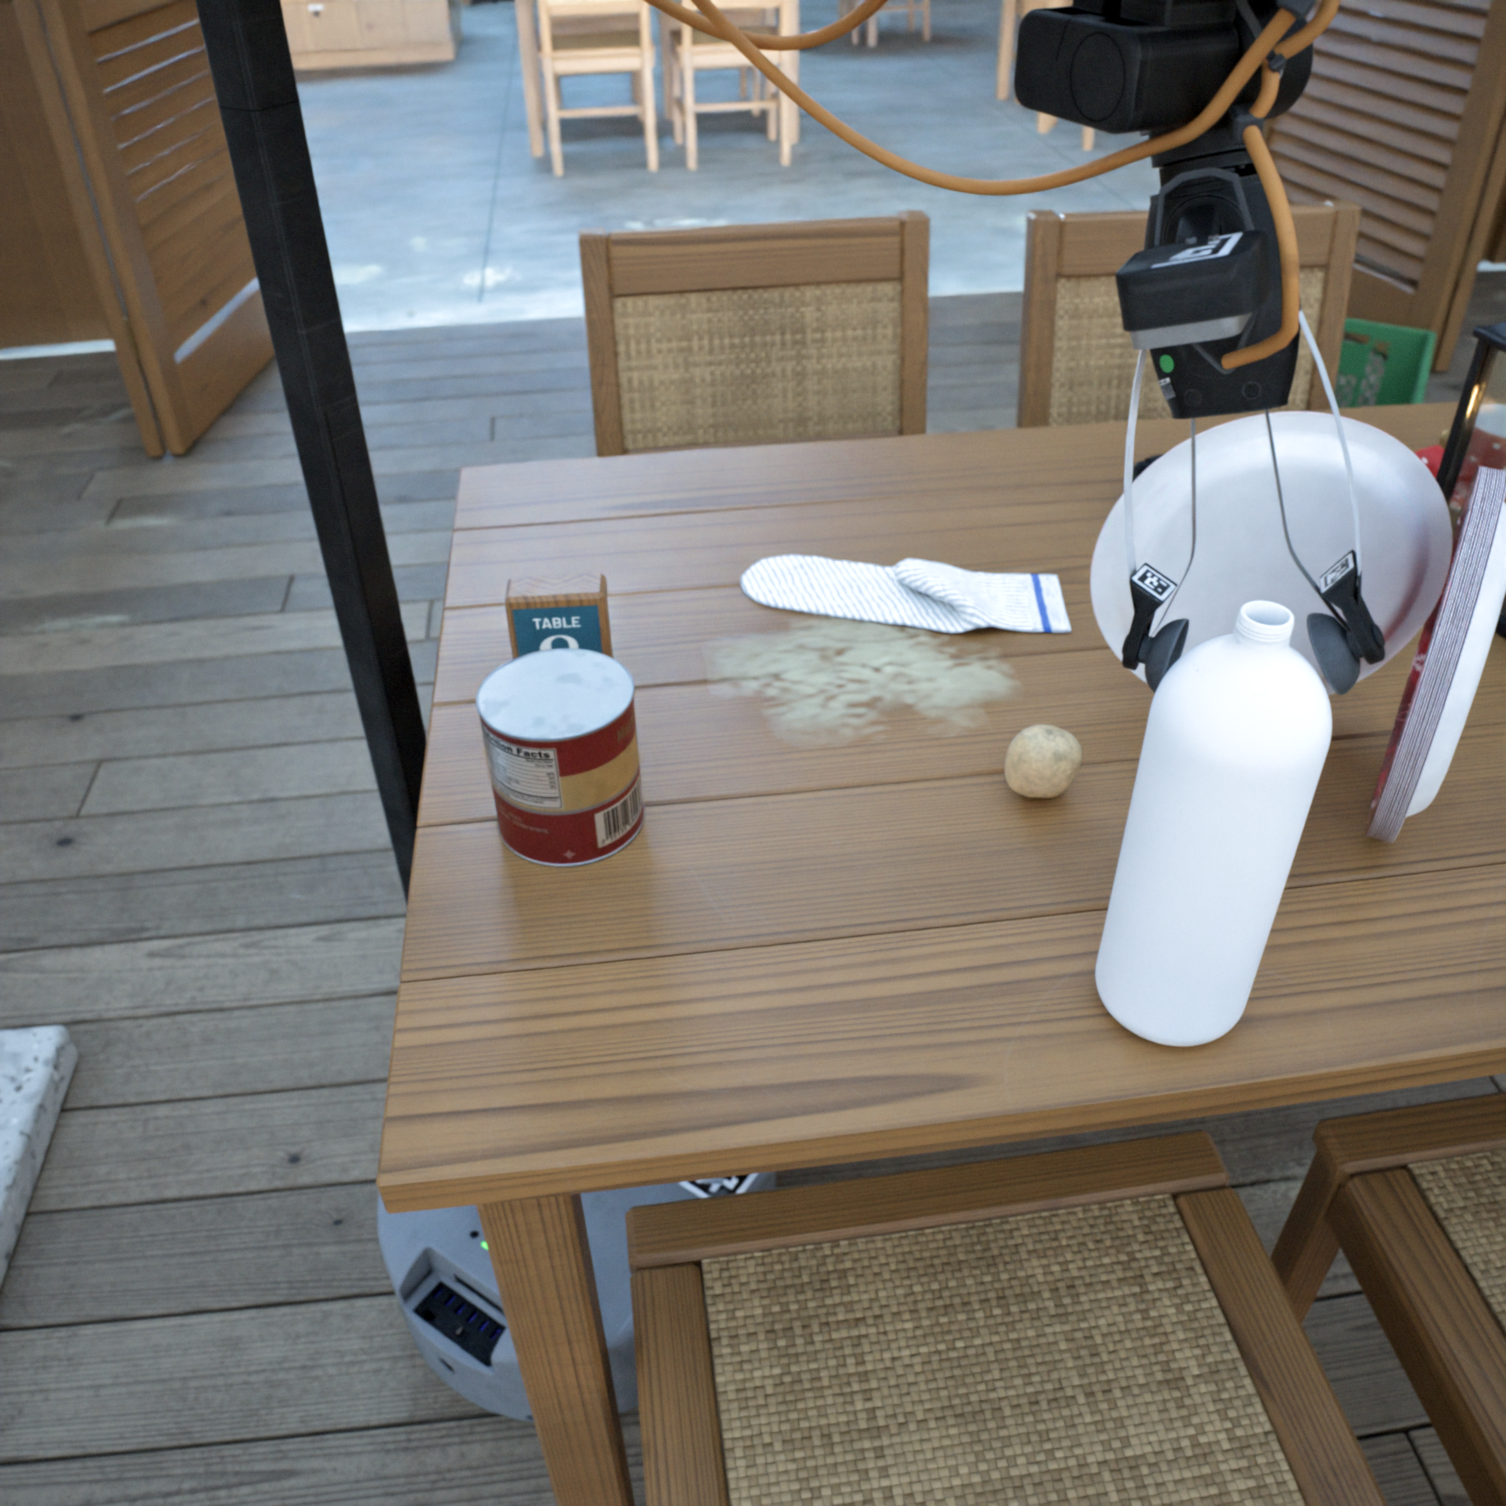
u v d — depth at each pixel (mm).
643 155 5349
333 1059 1611
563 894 779
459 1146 636
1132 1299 873
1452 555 816
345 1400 1264
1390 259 3336
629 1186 644
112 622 2460
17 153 3390
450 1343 1199
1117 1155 963
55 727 2189
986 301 3815
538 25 8308
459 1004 710
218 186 3211
